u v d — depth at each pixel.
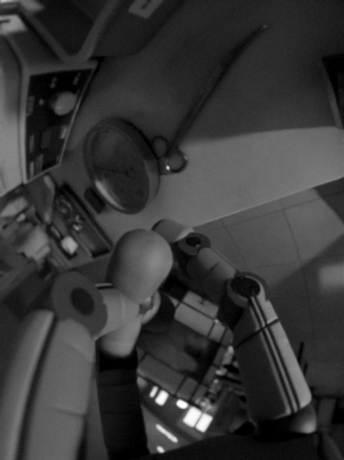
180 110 0.139
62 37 0.070
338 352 1.349
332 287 1.010
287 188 0.133
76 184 0.324
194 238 0.085
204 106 0.126
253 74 0.089
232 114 0.120
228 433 3.443
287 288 1.292
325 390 2.267
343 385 1.747
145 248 0.050
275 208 0.977
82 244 0.499
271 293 1.436
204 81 0.111
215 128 0.135
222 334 1.565
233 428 3.538
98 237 0.410
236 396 3.354
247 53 0.079
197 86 0.117
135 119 0.168
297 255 1.067
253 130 0.119
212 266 0.071
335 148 0.088
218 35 0.077
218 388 1.904
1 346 2.239
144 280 0.051
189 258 0.079
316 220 0.851
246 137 0.126
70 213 0.395
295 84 0.078
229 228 1.274
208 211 0.198
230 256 1.443
